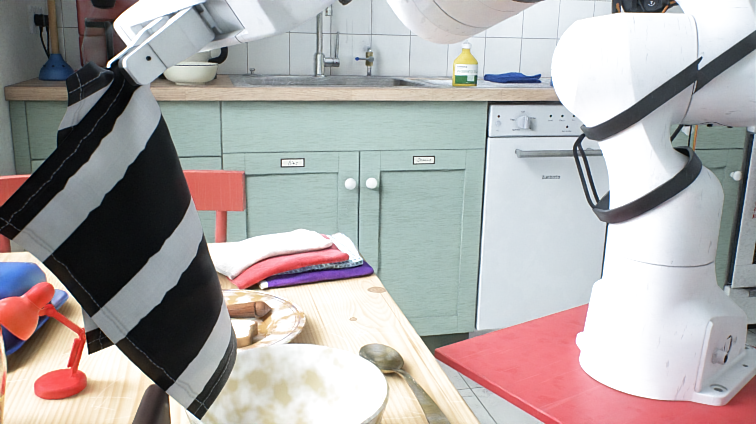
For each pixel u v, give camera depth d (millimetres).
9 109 1838
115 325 410
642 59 670
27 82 1950
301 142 2043
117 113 400
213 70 1982
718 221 717
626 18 690
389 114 2086
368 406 541
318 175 2087
